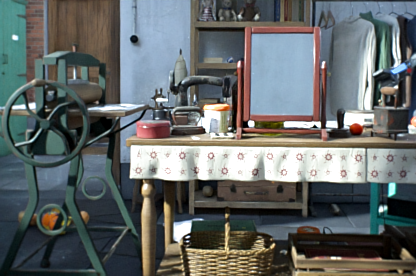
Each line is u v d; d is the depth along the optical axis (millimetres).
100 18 7506
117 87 4191
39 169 5568
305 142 1978
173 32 4167
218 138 2039
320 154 1973
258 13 3831
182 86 2576
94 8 7501
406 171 1978
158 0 4158
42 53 7288
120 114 2125
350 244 2574
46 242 2516
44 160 6147
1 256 2914
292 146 1972
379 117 2060
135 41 4143
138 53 4184
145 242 2068
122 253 2980
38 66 2089
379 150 1965
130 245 3120
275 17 3859
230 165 1986
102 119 2707
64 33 7533
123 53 4188
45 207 2122
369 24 3702
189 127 2166
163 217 3740
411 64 2673
